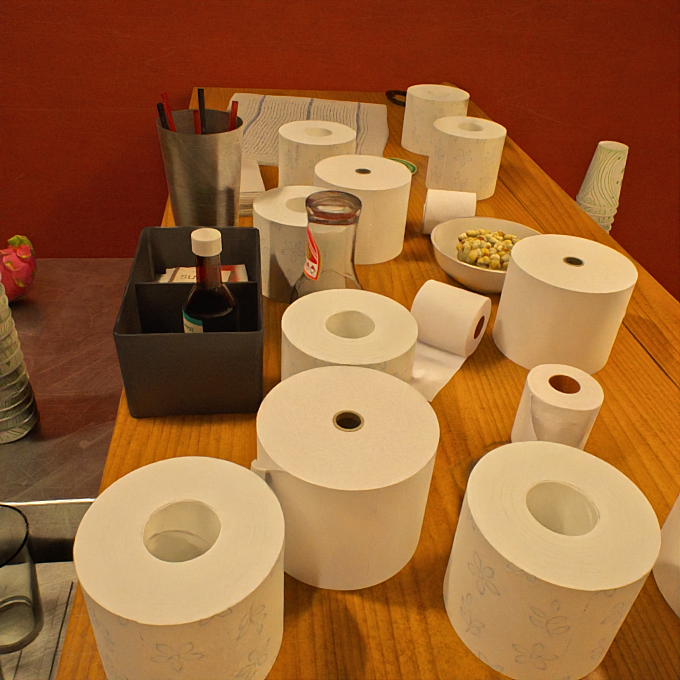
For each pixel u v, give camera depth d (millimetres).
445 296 652
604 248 674
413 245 876
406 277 803
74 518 769
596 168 1211
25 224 1607
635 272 634
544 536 368
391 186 780
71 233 1635
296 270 710
